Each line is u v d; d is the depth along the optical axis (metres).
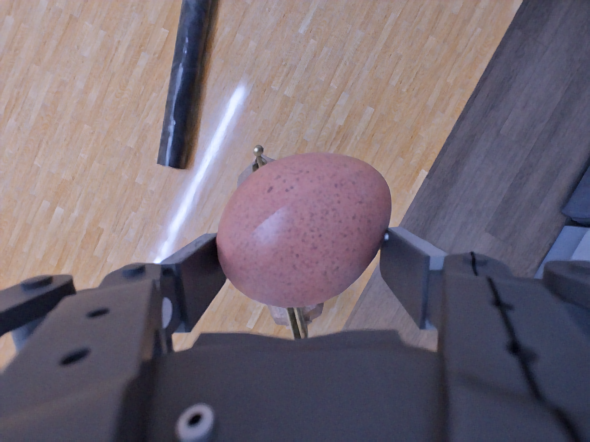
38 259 0.406
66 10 0.373
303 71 0.390
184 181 0.401
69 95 0.384
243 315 0.424
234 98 0.391
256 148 0.232
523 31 1.119
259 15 0.380
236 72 0.387
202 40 0.359
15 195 0.396
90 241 0.406
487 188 1.182
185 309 0.070
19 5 0.370
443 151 1.160
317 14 0.383
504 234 1.205
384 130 0.402
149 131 0.392
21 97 0.382
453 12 0.388
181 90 0.352
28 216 0.399
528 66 1.134
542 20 1.117
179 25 0.347
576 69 1.141
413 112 0.400
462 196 1.182
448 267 0.054
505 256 1.216
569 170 1.184
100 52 0.379
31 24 0.373
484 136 1.159
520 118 1.155
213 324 0.424
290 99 0.393
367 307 1.222
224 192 0.404
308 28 0.384
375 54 0.390
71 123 0.388
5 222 0.399
